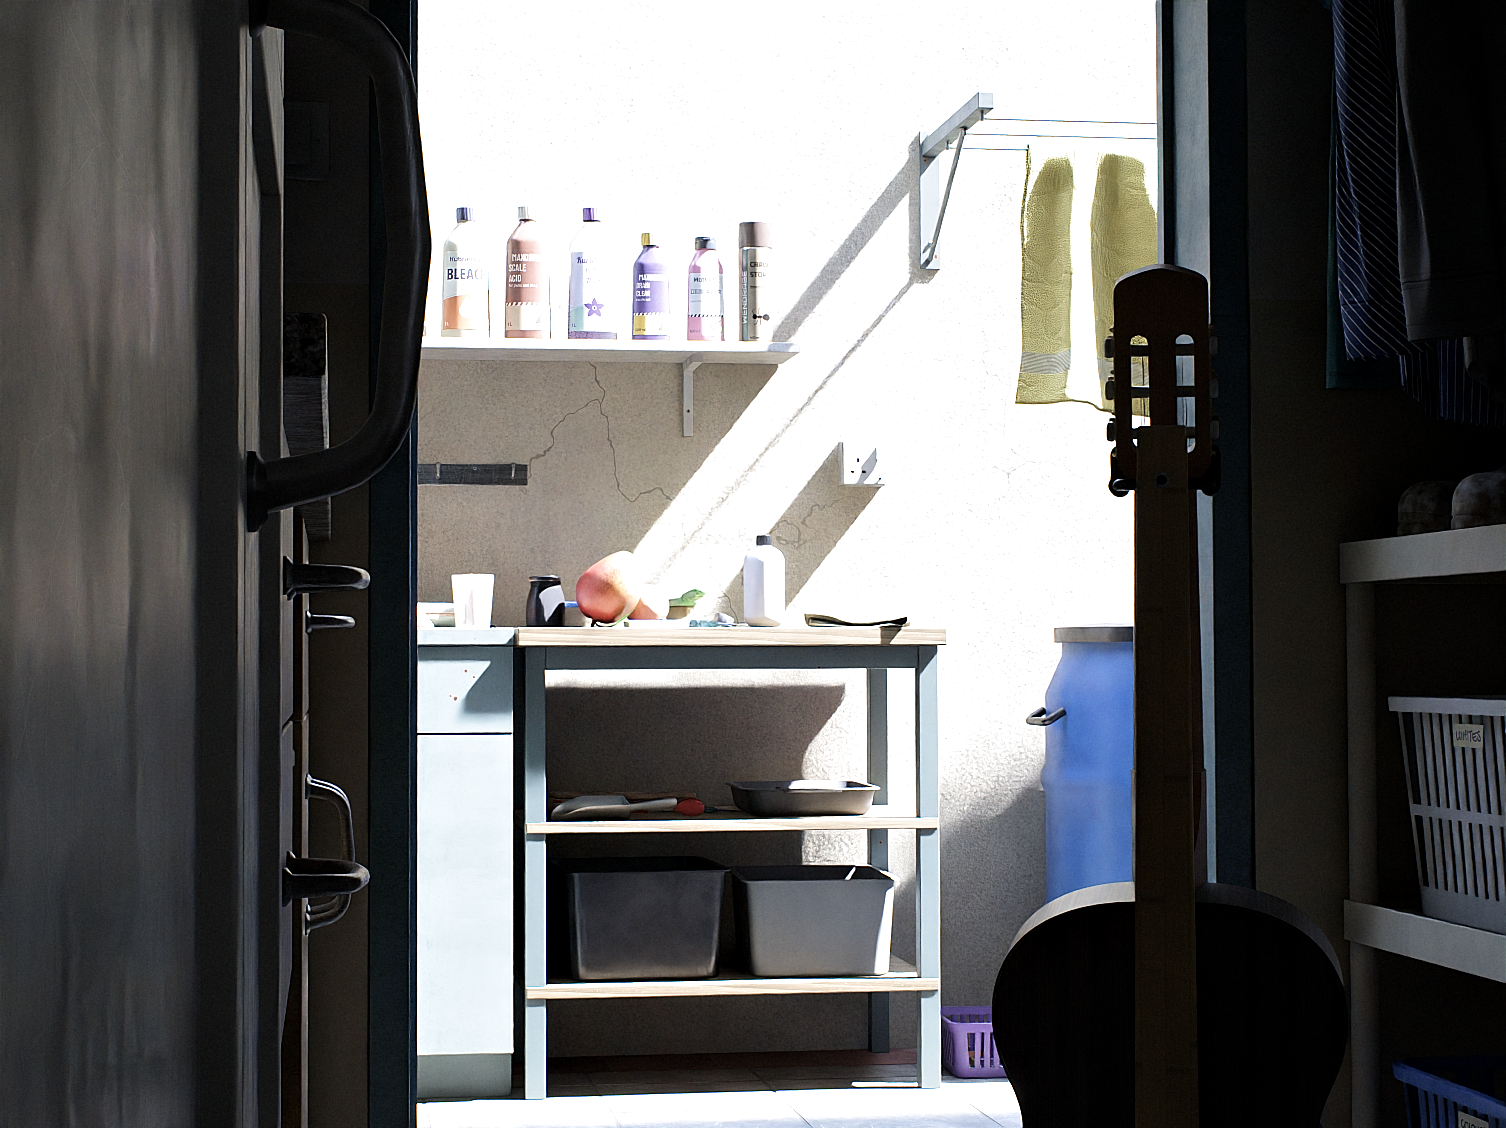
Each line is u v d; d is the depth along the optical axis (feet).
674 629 15.346
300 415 4.709
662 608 15.977
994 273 17.495
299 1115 7.737
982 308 17.474
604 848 16.979
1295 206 10.240
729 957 16.751
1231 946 7.227
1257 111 10.231
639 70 17.196
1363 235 9.597
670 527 17.117
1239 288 10.209
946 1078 15.965
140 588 1.399
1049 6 17.617
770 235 16.941
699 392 17.177
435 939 15.132
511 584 16.953
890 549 17.324
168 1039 1.644
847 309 17.341
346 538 9.661
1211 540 10.171
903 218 17.418
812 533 17.252
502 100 17.057
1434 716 9.525
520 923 16.697
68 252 1.018
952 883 17.304
